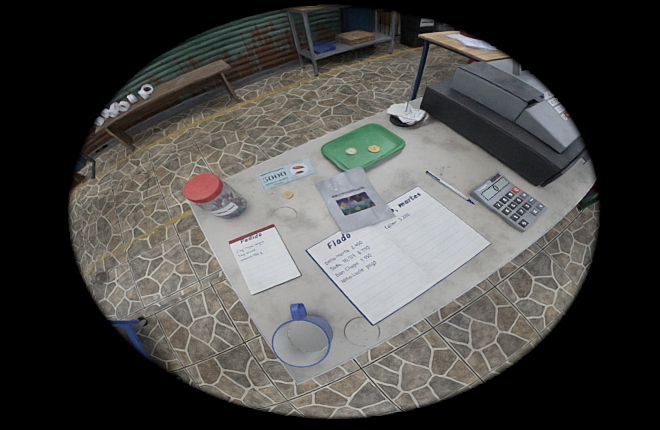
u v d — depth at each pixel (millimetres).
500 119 473
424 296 403
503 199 463
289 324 388
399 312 394
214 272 1350
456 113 535
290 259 450
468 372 974
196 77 1737
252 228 499
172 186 1709
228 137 1914
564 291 1101
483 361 992
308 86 2185
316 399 977
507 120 470
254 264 451
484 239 437
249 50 2050
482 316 1108
